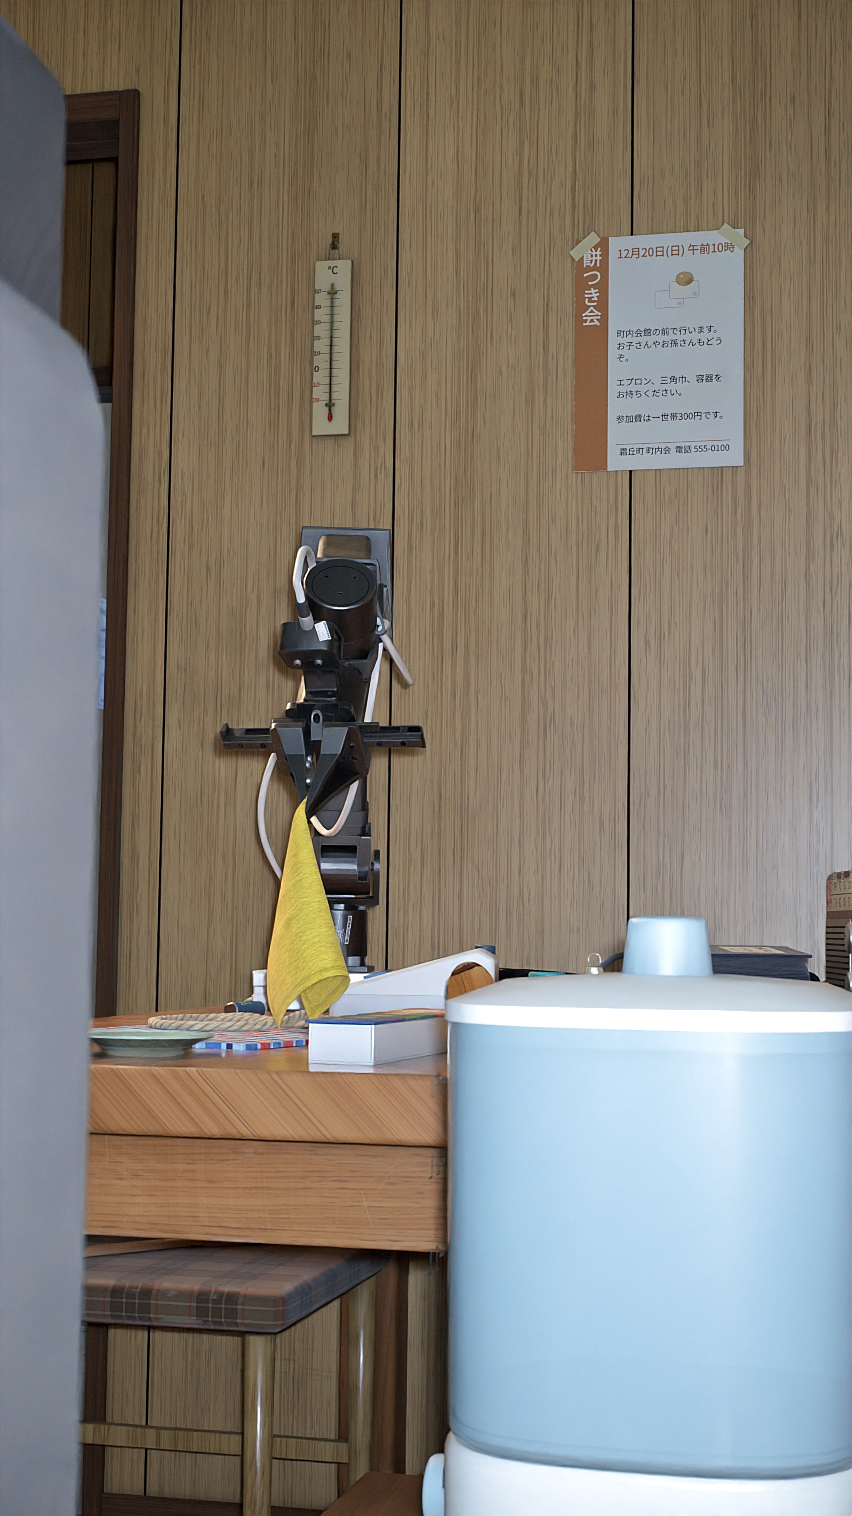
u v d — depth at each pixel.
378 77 2.877
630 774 2.713
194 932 2.834
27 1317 0.318
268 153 2.905
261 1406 2.151
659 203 2.769
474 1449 0.889
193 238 2.921
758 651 2.688
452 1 2.861
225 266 2.906
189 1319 2.173
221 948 2.823
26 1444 0.317
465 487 2.798
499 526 2.782
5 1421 0.309
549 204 2.804
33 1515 0.320
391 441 2.828
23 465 0.317
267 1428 2.152
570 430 2.771
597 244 2.783
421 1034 1.428
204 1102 1.283
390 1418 2.558
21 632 0.316
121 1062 1.330
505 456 2.789
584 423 2.765
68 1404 0.335
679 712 2.705
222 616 2.863
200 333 2.906
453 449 2.806
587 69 2.808
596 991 0.885
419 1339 2.715
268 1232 1.347
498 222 2.819
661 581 2.725
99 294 4.456
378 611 1.801
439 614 2.791
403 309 2.840
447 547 2.797
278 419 2.868
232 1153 1.357
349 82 2.886
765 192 2.737
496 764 2.756
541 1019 0.875
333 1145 1.342
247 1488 2.147
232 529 2.870
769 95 2.747
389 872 2.777
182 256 2.922
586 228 2.789
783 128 2.739
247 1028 1.654
